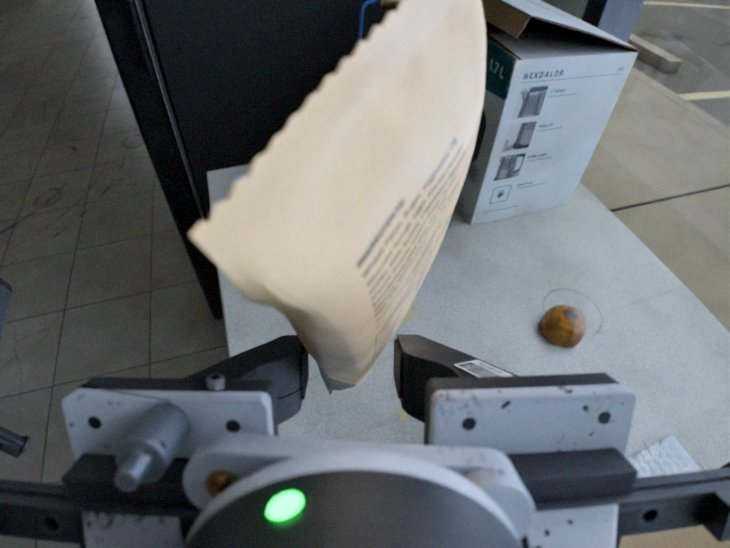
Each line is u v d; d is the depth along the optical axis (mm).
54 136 2306
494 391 83
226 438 65
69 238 1739
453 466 63
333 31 810
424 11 64
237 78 820
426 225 92
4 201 1903
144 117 816
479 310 543
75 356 1360
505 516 59
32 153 2187
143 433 69
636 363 494
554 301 556
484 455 66
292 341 147
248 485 55
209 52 766
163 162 901
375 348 125
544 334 516
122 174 2053
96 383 85
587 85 515
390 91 67
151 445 67
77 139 2281
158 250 1703
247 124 899
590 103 540
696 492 76
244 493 53
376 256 75
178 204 992
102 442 81
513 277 583
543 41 504
